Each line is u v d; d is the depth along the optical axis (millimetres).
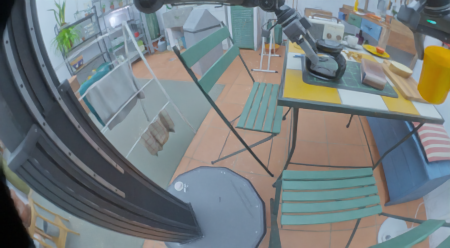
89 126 157
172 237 299
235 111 1377
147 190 281
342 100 369
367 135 1131
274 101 786
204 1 340
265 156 1026
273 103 773
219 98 1522
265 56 2339
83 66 1223
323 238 578
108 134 1052
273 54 2408
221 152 971
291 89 403
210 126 1234
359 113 350
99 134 180
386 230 500
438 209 376
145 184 286
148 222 202
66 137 86
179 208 413
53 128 62
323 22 662
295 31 367
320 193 423
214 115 1335
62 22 610
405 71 443
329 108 359
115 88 598
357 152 1011
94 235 307
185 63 461
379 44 969
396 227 484
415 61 911
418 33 162
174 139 1102
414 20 104
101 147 173
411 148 574
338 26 650
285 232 630
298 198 416
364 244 490
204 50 556
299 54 598
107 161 177
